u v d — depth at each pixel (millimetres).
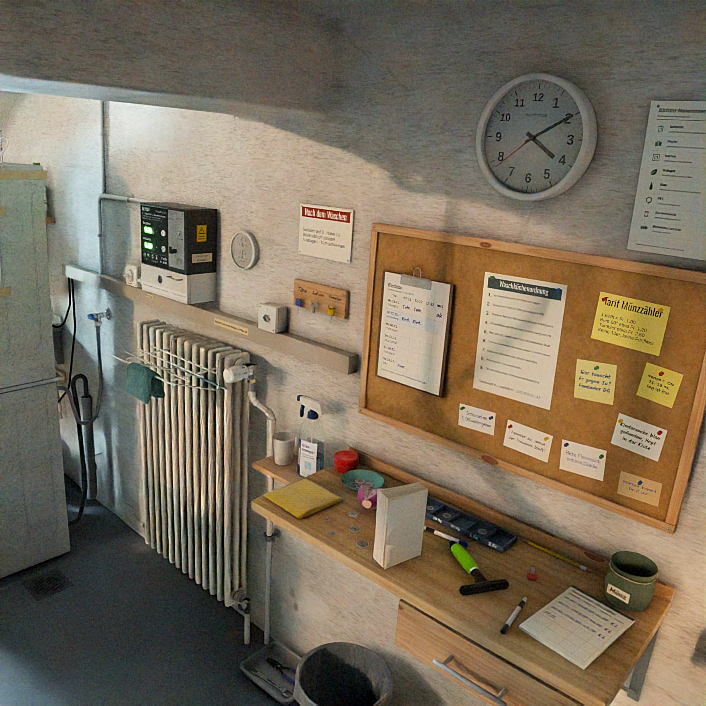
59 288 3175
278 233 2012
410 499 1410
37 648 2266
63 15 1200
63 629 2372
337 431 1993
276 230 2016
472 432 1637
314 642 2261
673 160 1218
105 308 2876
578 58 1308
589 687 1112
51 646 2282
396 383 1779
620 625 1267
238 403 2147
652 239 1271
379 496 1413
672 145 1214
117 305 2795
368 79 1679
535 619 1275
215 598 2617
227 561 2290
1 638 2295
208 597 2620
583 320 1389
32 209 2352
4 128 3261
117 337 2844
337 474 1847
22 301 2407
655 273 1264
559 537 1526
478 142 1445
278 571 2329
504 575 1425
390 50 1616
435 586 1373
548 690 1154
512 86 1370
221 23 1465
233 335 2259
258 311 2143
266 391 2191
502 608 1314
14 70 1160
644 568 1367
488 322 1549
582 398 1420
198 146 2216
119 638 2353
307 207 1903
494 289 1523
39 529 2678
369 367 1837
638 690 1448
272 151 1967
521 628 1252
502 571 1439
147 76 1362
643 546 1394
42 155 3061
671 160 1220
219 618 2503
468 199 1546
